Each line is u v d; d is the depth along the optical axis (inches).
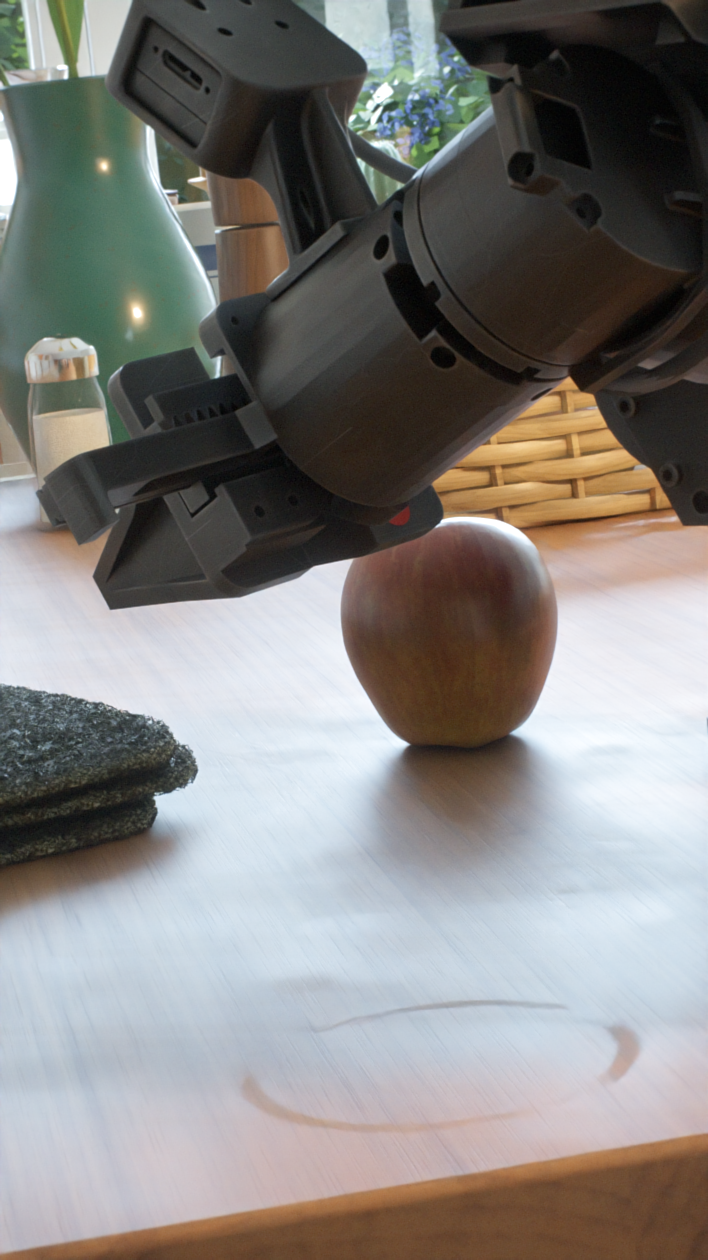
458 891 26.94
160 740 30.89
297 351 26.93
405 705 32.39
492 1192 19.87
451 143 25.93
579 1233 20.03
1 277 56.59
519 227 24.95
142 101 27.77
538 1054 22.19
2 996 25.22
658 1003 23.09
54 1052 23.53
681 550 44.43
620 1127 20.47
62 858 29.78
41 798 30.14
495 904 26.38
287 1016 23.80
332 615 42.14
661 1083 21.27
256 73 27.03
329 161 27.46
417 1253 19.84
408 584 32.02
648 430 29.98
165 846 29.81
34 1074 23.03
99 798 30.34
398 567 32.15
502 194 24.99
